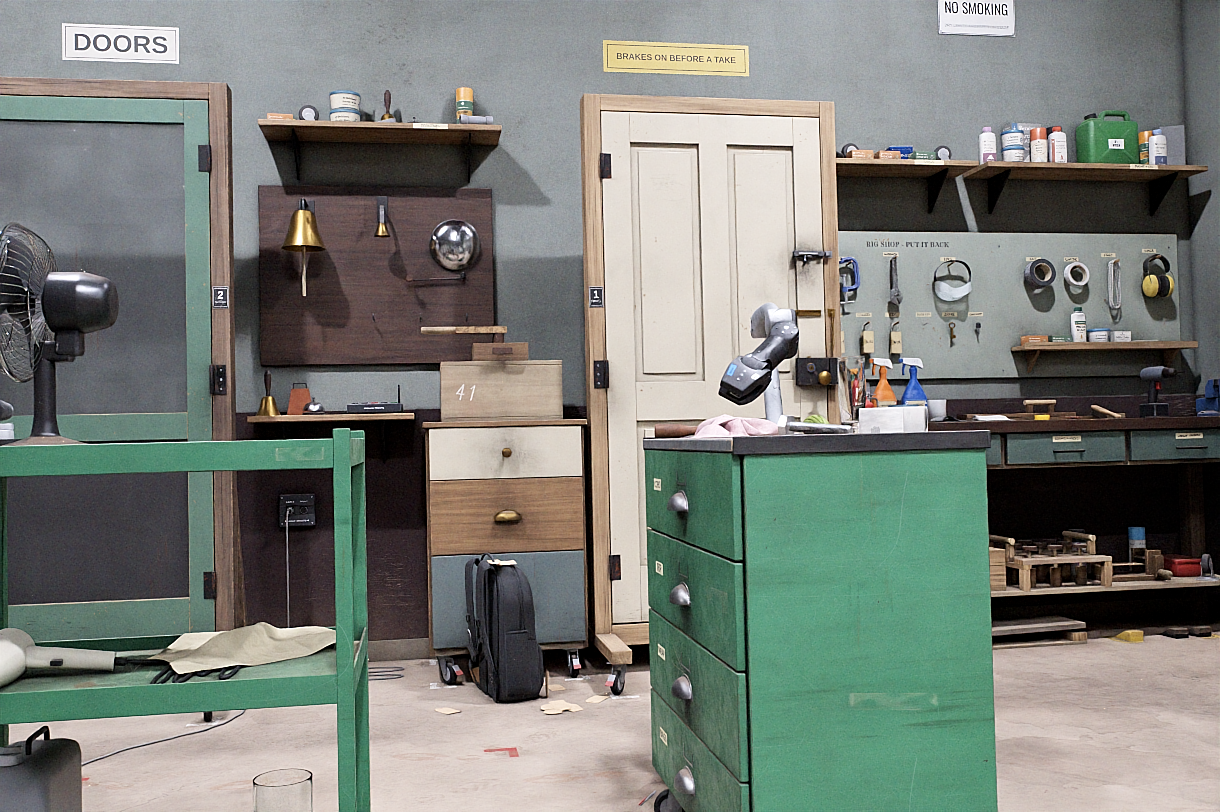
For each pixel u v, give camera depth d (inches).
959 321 186.00
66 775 72.61
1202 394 192.23
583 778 108.62
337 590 65.34
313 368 168.57
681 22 180.24
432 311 171.04
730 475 70.05
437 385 171.65
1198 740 116.71
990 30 189.36
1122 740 117.36
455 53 173.82
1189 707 130.27
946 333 185.53
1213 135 188.44
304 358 167.55
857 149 181.48
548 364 159.07
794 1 183.66
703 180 159.36
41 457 62.85
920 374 184.50
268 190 167.46
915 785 70.83
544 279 175.04
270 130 163.02
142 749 122.65
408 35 172.67
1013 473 187.29
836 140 184.11
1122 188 192.78
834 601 70.31
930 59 187.45
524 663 140.00
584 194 157.19
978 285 186.80
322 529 167.78
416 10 173.01
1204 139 190.61
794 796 69.45
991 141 182.23
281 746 122.56
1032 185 189.89
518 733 125.67
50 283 71.35
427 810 100.31
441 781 108.71
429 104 172.87
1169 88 194.99
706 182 159.43
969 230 187.64
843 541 70.54
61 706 62.60
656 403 157.03
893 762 70.63
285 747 122.12
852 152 176.88
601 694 143.65
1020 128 185.83
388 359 169.66
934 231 186.55
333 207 169.01
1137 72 194.02
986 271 187.13
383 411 162.14
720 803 73.88
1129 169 183.81
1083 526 189.16
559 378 159.27
